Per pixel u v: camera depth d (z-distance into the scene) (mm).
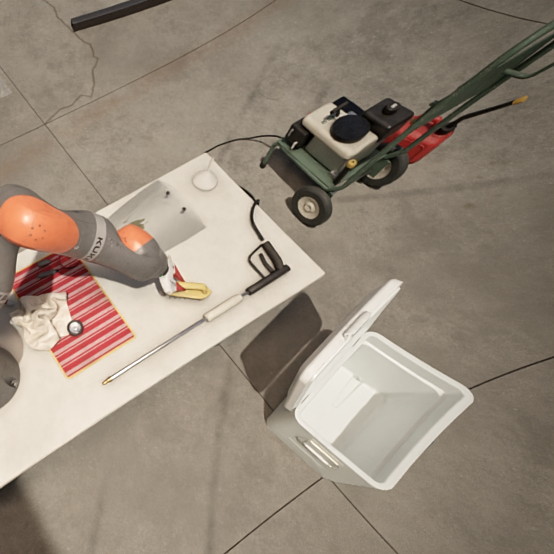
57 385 1374
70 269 1548
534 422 2044
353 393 2053
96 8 3291
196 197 1674
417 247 2396
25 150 2751
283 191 2577
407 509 1892
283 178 2617
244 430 2010
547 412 2062
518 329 2204
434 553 1845
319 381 1720
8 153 2743
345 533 1849
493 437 2013
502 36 2912
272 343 2184
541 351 2164
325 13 3149
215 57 3060
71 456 1975
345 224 2471
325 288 2307
